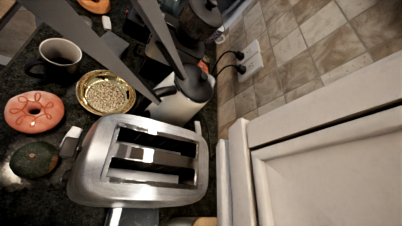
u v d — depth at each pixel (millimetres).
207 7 455
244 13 855
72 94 473
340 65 413
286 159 97
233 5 933
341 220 70
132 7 642
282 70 551
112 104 522
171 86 421
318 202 79
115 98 535
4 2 571
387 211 61
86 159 278
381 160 67
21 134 383
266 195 98
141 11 87
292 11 595
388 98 68
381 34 365
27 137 387
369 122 69
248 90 655
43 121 384
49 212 359
